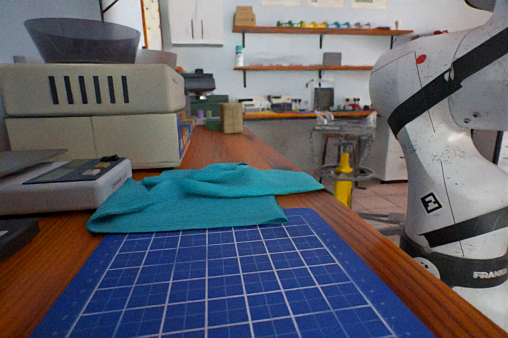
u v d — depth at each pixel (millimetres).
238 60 3018
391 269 232
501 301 341
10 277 230
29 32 772
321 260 241
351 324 173
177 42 2886
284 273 224
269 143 3505
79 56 1061
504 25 280
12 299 204
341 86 3495
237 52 3002
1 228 265
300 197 402
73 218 342
